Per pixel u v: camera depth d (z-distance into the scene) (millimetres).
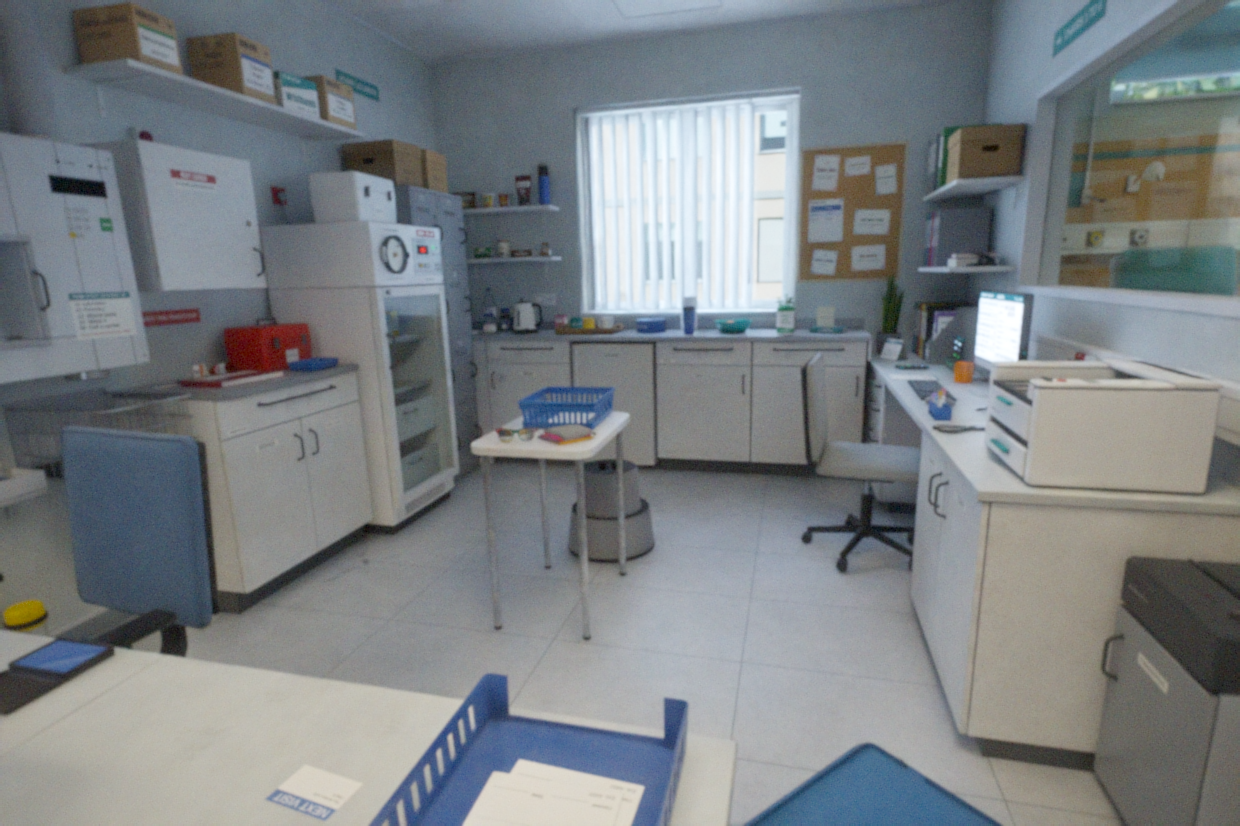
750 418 4081
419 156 3796
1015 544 1598
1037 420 1559
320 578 2882
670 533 3278
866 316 4230
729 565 2905
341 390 3039
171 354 2742
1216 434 1575
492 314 4736
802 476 4118
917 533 2377
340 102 3298
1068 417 1540
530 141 4526
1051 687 1651
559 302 4726
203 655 2308
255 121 3059
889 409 3364
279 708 843
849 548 2848
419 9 3711
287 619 2539
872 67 3919
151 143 2332
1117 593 1564
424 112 4536
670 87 4225
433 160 3948
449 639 2369
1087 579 1574
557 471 4363
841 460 2840
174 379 2758
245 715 831
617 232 4540
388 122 4143
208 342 2913
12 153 1911
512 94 4487
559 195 4557
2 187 1890
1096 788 1624
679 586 2723
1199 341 1726
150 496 1419
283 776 727
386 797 694
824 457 2912
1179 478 1510
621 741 762
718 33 4086
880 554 2976
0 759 765
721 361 4027
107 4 2448
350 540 3225
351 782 715
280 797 696
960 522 1790
